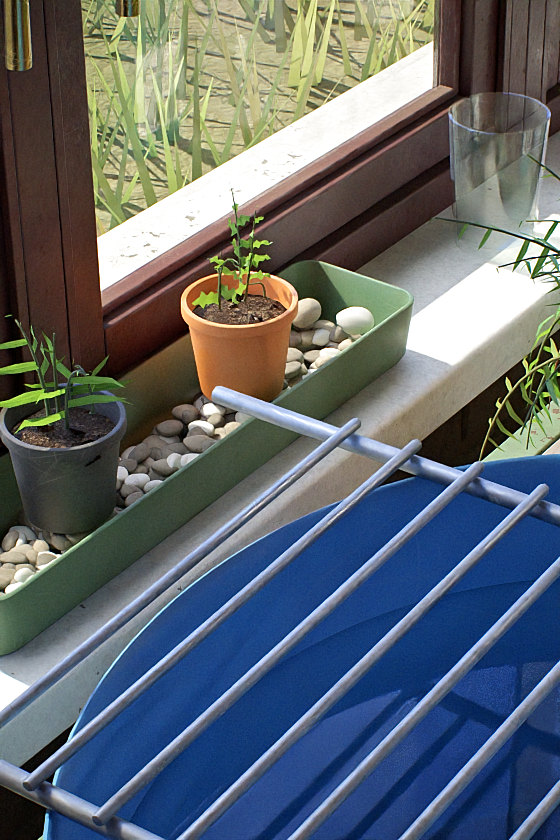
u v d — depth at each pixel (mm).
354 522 880
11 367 1140
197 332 1275
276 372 1292
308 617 794
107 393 1196
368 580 894
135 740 802
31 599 1127
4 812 1159
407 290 1467
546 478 904
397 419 1339
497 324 1426
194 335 1281
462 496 899
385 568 897
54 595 1145
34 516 1189
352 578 813
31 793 726
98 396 1154
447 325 1426
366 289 1393
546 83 1634
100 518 1192
